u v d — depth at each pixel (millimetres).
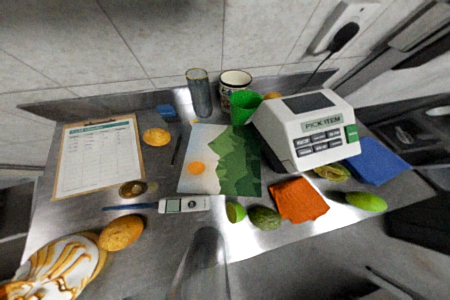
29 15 156
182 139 321
